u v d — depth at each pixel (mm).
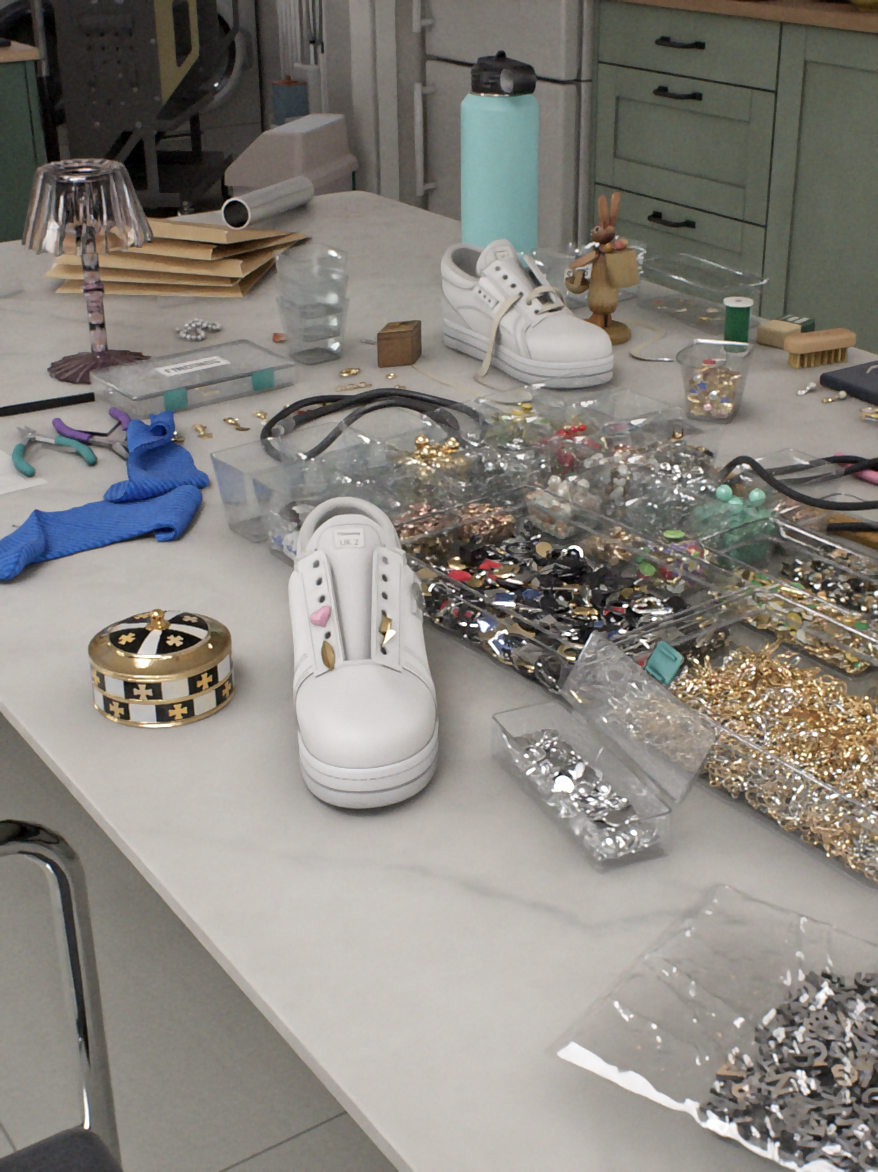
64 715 1020
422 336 1750
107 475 1392
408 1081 722
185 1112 1761
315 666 955
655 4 3655
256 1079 1806
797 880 854
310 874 864
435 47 4284
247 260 1972
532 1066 730
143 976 1968
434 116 4368
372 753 895
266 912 835
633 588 1137
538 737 966
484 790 936
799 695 1017
